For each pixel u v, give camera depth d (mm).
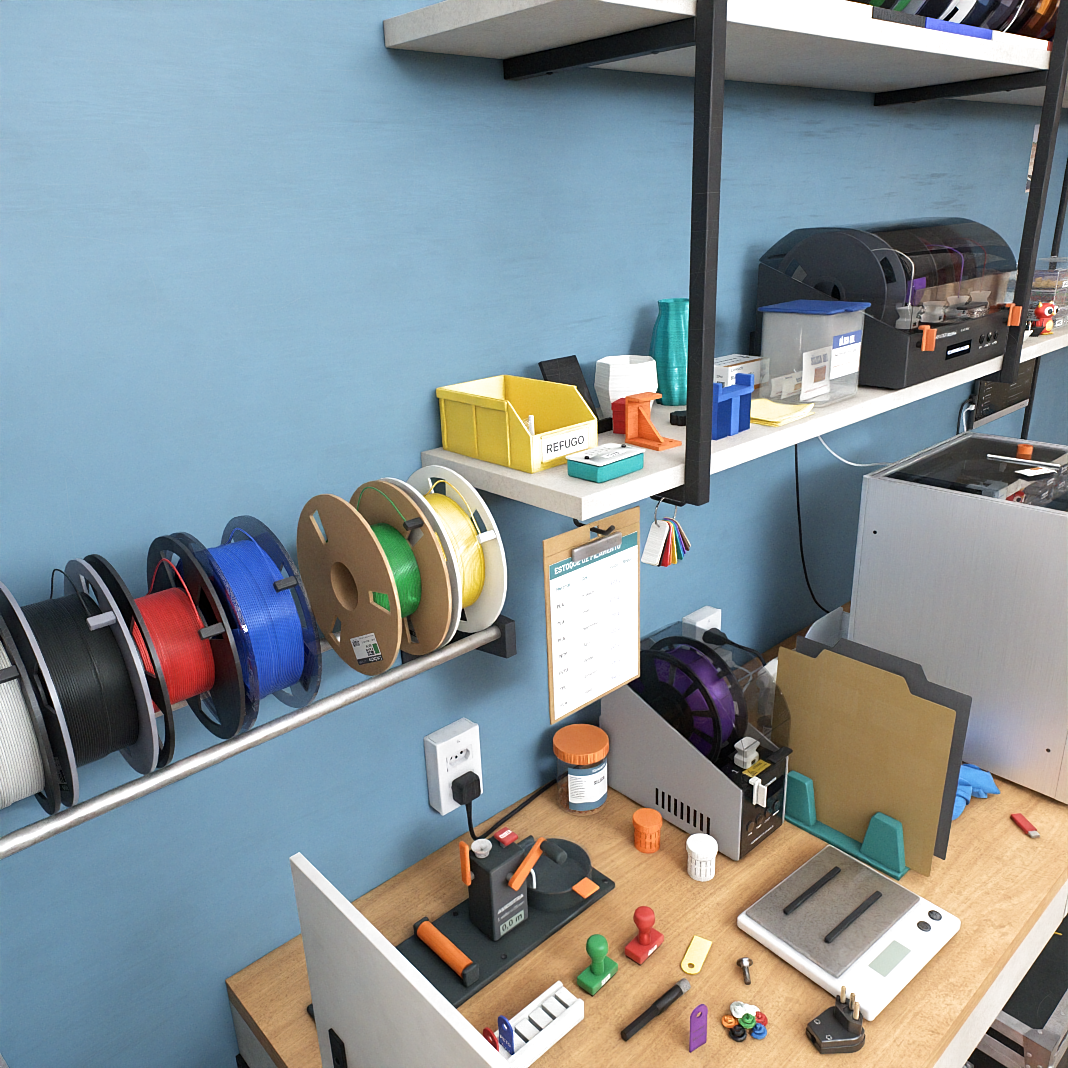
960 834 1302
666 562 1112
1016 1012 1540
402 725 1211
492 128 1083
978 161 1974
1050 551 1260
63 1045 985
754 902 1191
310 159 937
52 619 718
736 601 1724
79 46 775
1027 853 1262
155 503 910
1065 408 2763
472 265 1110
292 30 894
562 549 988
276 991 1087
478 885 1121
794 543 1825
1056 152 2248
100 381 848
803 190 1553
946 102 1817
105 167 810
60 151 783
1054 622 1282
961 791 1326
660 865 1263
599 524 1021
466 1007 1054
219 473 949
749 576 1735
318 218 958
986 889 1200
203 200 873
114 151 812
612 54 948
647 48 914
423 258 1059
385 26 953
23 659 720
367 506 974
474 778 1255
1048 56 1418
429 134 1026
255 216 912
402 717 1207
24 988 939
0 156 755
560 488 952
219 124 867
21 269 784
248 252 915
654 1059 982
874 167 1692
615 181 1243
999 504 1294
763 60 1171
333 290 989
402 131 1002
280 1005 1068
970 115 1899
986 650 1367
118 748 757
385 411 1073
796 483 1727
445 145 1044
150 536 915
